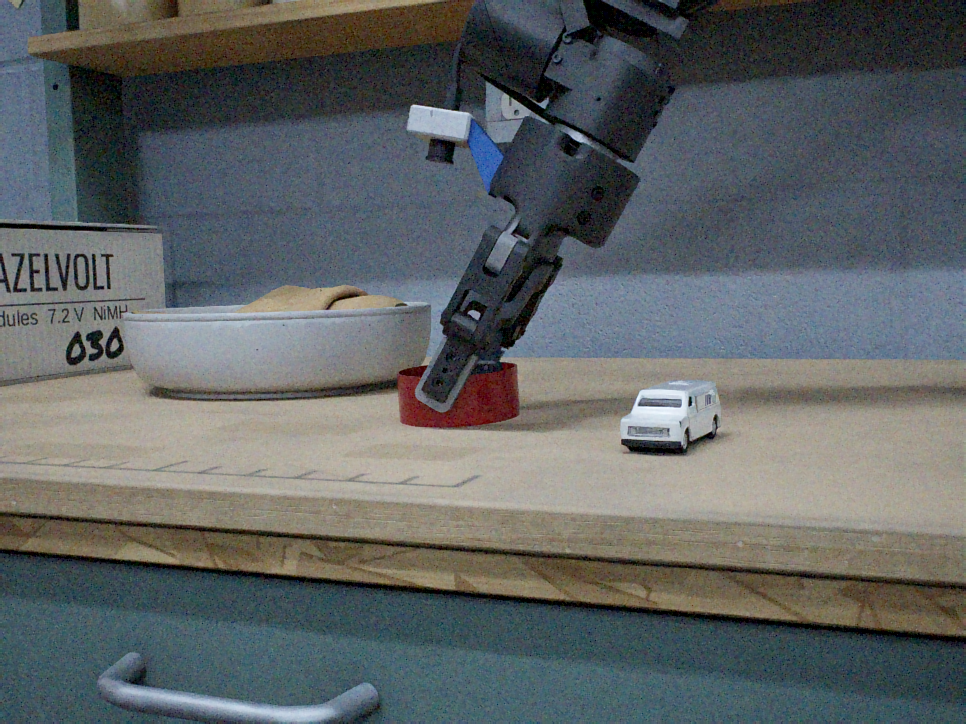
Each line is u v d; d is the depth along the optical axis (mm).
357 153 1188
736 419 614
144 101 1285
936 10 965
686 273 1067
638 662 406
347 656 453
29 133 1355
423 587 429
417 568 428
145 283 1092
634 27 597
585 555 399
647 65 585
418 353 834
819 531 366
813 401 686
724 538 378
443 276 1163
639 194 1079
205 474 483
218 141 1252
